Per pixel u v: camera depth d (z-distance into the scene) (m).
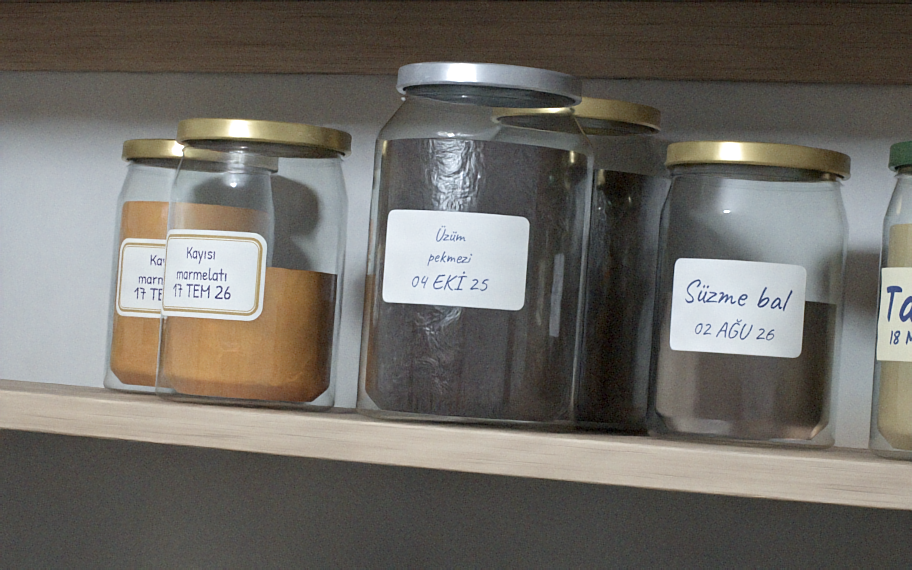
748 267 1.046
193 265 1.115
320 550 1.311
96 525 1.372
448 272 1.041
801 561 1.199
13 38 1.403
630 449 0.979
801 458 0.949
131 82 1.381
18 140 1.411
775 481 0.953
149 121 1.374
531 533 1.260
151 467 1.359
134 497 1.362
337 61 1.313
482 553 1.271
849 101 1.204
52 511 1.385
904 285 0.990
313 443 1.039
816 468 0.946
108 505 1.369
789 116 1.217
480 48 1.277
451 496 1.281
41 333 1.396
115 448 1.370
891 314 0.996
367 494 1.302
